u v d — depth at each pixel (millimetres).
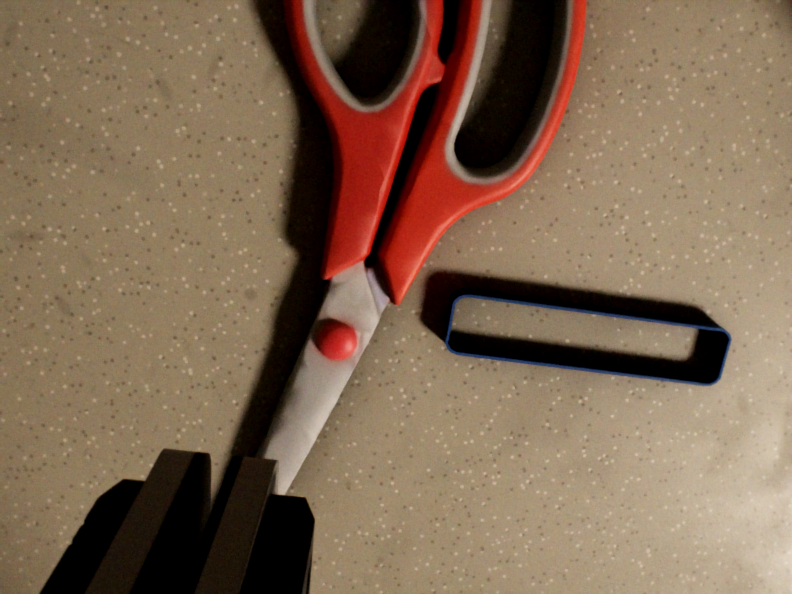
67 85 202
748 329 235
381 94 201
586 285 227
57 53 199
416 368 230
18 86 201
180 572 109
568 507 247
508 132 214
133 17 199
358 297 215
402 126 201
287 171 212
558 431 240
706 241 227
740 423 244
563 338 231
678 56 212
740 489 250
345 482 239
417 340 228
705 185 222
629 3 207
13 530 235
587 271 226
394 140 201
